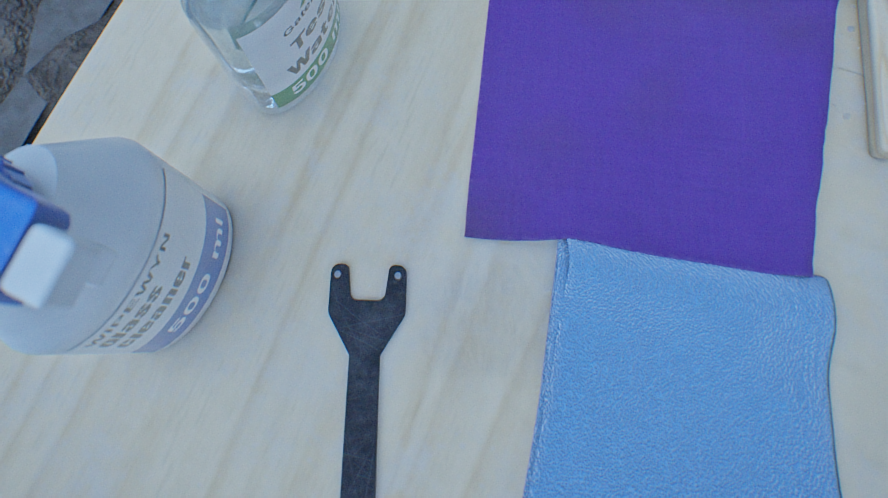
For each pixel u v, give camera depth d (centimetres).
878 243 37.0
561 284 34.9
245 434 33.4
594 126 39.6
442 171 38.8
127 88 40.9
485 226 37.1
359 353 34.6
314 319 35.6
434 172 38.7
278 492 32.4
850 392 34.0
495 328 35.4
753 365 33.5
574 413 33.1
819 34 40.9
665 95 40.4
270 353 35.0
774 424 32.7
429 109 40.3
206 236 32.1
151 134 39.7
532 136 39.4
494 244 37.1
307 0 32.8
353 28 42.4
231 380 34.4
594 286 34.5
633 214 37.3
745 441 32.6
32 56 165.0
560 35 42.0
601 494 31.6
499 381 34.4
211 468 32.8
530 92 40.5
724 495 31.6
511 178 38.4
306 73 37.6
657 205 37.8
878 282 36.1
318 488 32.5
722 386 33.6
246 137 39.6
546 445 32.6
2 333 22.0
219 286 36.3
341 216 37.8
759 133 39.2
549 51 41.6
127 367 34.6
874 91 39.2
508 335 35.3
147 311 28.1
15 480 32.6
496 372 34.6
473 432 33.5
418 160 39.0
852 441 33.1
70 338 23.8
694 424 33.0
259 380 34.5
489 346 35.1
